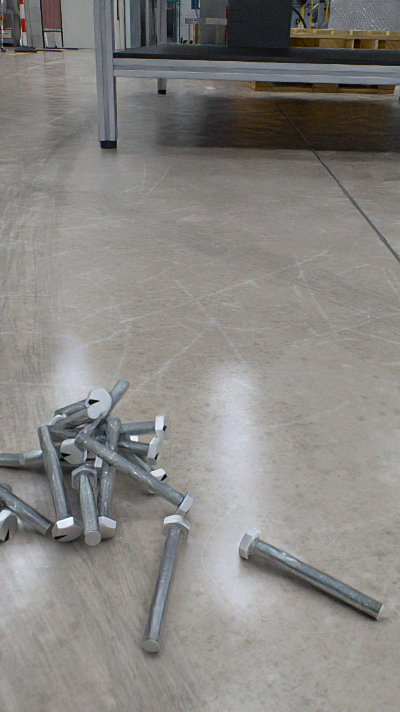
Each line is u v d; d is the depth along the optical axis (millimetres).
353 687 317
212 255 929
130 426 458
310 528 419
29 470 467
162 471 442
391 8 5878
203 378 597
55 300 760
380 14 5902
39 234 1002
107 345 655
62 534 395
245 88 3808
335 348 662
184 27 14567
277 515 430
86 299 765
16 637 338
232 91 3586
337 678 322
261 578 380
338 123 2384
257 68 1646
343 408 556
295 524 422
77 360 624
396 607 363
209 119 2394
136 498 442
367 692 315
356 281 846
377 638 344
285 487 456
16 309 733
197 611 357
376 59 1683
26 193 1248
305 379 601
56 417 500
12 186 1300
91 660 327
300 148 1832
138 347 653
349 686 318
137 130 2080
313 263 908
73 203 1186
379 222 1119
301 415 544
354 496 449
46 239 979
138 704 307
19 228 1029
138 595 366
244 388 583
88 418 432
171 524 395
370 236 1039
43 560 388
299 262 910
